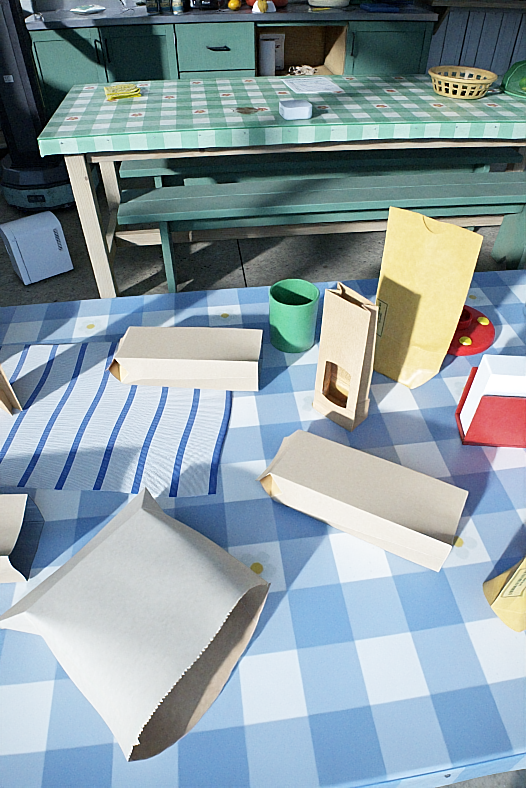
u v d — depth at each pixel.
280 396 0.758
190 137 1.733
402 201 2.034
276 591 0.541
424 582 0.547
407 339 0.742
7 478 0.645
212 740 0.439
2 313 0.915
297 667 0.484
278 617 0.520
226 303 0.937
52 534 0.588
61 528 0.594
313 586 0.545
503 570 0.556
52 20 2.846
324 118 1.809
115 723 0.411
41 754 0.428
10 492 0.631
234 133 1.745
